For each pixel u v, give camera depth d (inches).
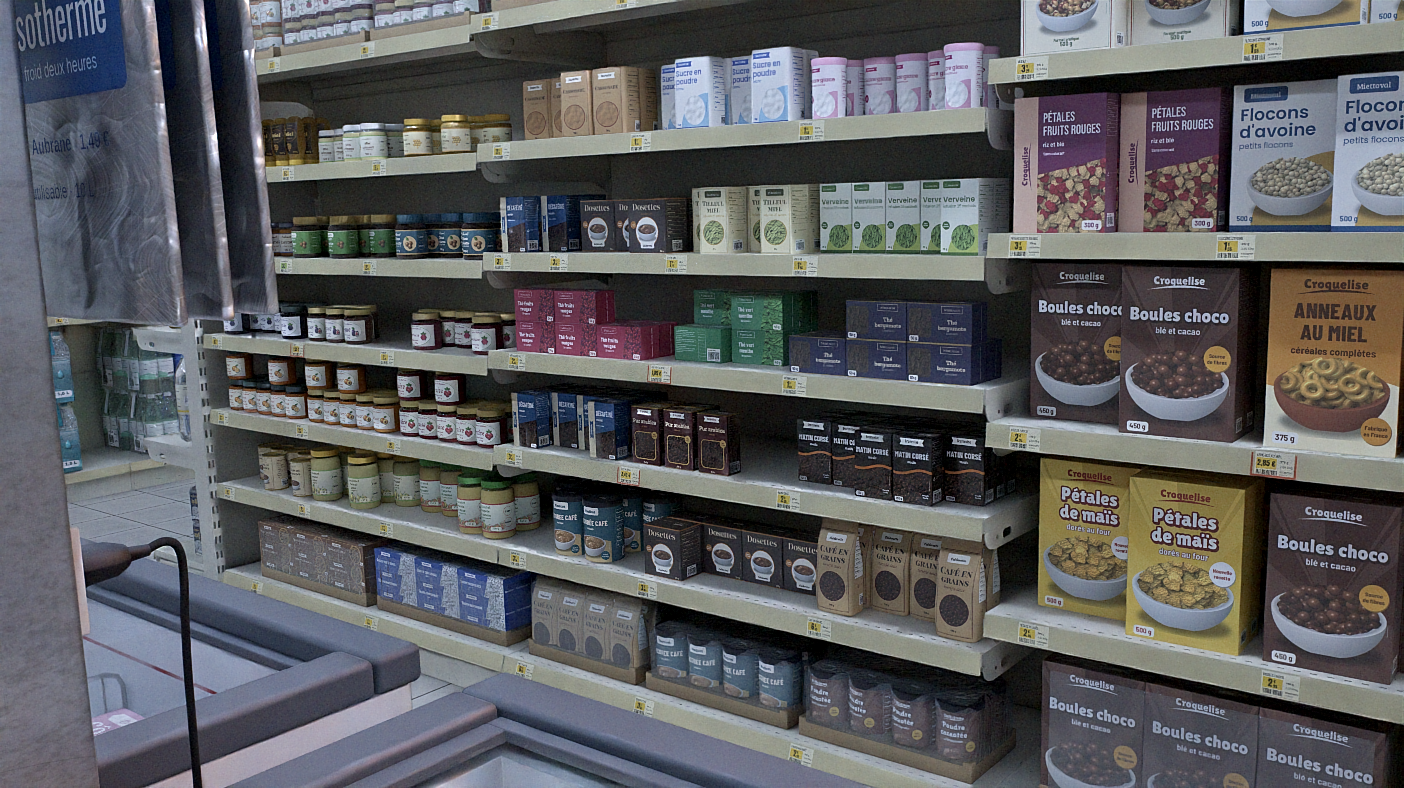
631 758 39.54
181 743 41.56
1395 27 69.06
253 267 33.88
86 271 34.33
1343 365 74.49
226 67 33.18
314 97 161.72
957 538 94.29
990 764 97.67
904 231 95.03
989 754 97.37
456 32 116.88
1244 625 81.67
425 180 150.16
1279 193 77.53
